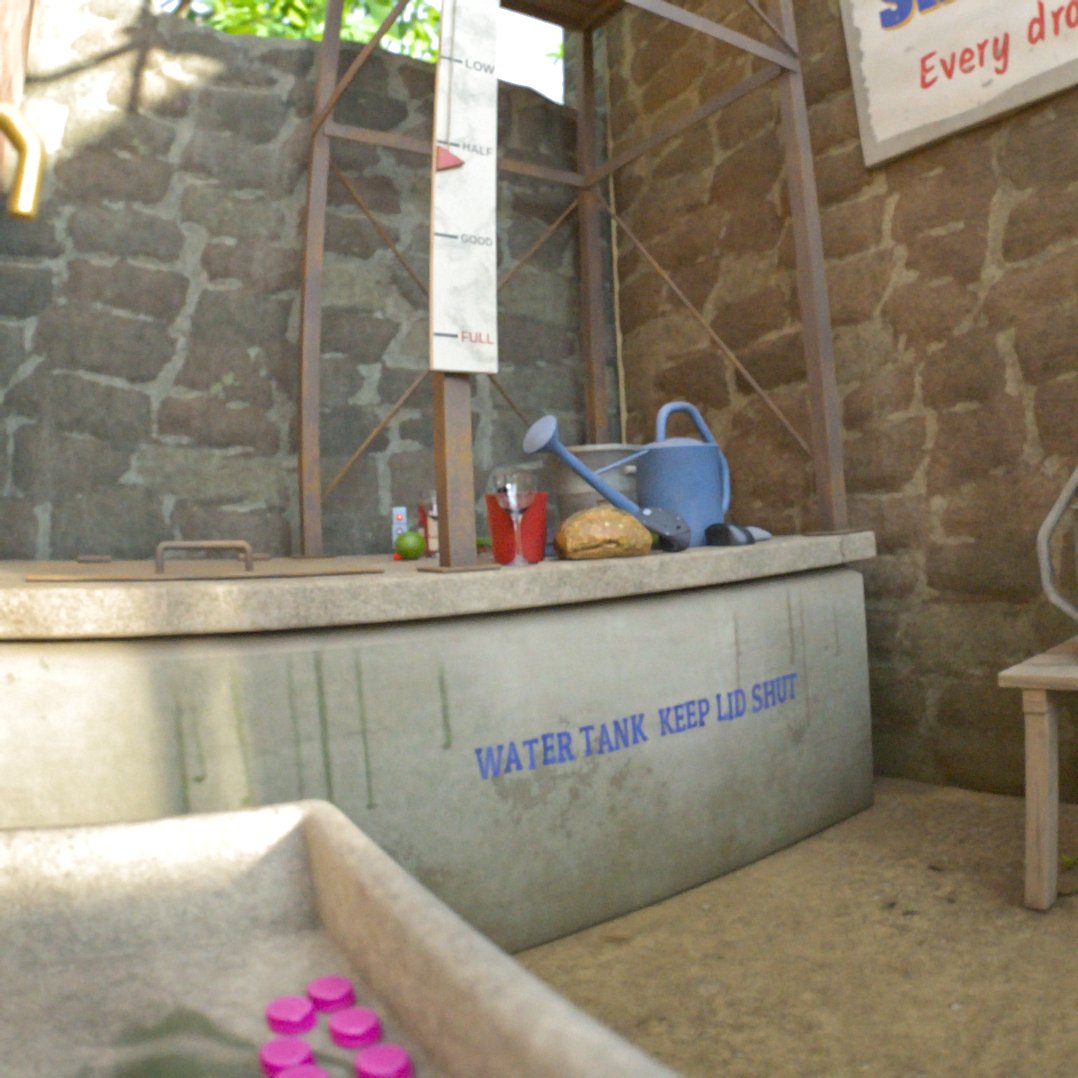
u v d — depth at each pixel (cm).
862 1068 76.3
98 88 177.5
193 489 183.5
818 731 160.2
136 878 55.3
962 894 119.6
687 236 252.0
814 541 165.1
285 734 96.0
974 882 123.5
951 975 94.6
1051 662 120.4
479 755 113.4
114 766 80.4
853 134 204.4
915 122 186.7
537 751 119.8
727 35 180.6
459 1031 40.4
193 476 183.6
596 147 286.5
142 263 182.6
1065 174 159.6
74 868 51.8
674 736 137.0
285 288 207.2
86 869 52.5
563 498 205.6
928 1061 75.7
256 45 208.0
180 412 183.3
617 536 141.1
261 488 194.3
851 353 203.0
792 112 193.1
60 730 77.0
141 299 180.2
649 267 268.4
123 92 181.1
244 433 193.4
